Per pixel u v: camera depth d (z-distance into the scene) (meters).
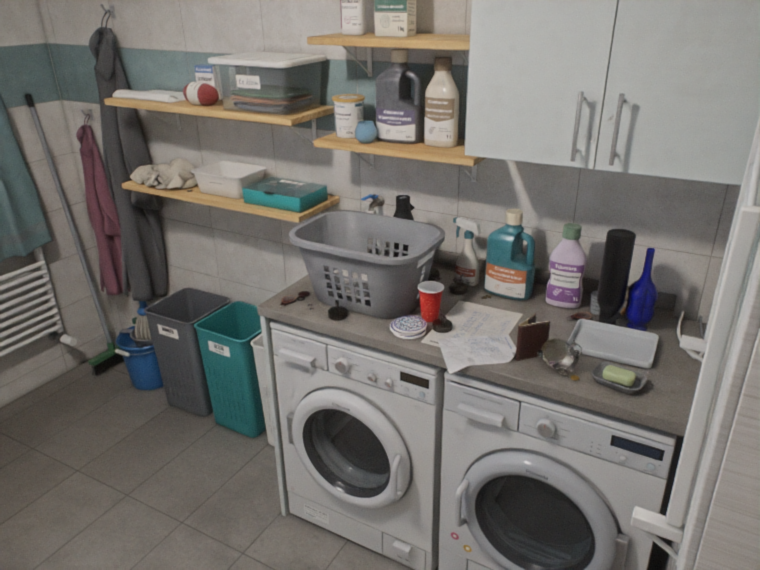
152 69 2.669
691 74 1.426
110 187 2.913
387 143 2.054
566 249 1.907
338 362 1.935
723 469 0.659
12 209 2.786
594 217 1.978
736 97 1.401
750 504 0.660
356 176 2.364
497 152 1.719
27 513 2.469
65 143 3.100
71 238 3.230
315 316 1.957
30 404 3.109
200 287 3.069
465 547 2.005
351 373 1.955
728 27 1.361
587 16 1.484
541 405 1.653
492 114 1.685
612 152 1.530
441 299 2.050
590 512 1.652
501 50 1.610
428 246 1.854
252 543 2.312
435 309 1.890
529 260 1.987
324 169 2.425
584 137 1.591
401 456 1.936
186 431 2.896
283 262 2.726
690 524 0.720
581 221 2.004
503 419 1.730
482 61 1.645
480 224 2.184
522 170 2.035
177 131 2.737
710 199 1.797
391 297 1.879
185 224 2.945
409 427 1.926
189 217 2.913
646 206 1.889
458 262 2.127
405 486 1.997
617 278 1.782
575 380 1.622
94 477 2.638
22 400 3.141
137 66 2.705
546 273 2.119
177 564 2.236
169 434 2.879
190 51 2.531
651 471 1.565
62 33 2.855
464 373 1.716
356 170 2.353
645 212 1.897
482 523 1.885
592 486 1.685
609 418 1.577
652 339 1.794
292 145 2.457
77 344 3.391
